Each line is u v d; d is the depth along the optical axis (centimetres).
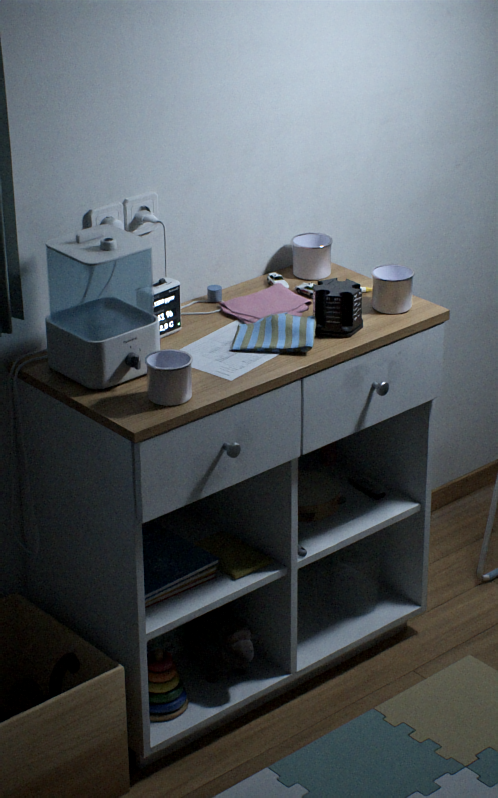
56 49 333.6
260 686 376.9
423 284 426.0
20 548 369.5
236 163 373.2
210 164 368.5
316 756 366.8
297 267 385.6
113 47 342.2
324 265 384.7
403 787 357.7
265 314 367.3
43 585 368.4
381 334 360.7
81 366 337.5
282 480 362.0
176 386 331.1
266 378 343.1
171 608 356.0
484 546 419.9
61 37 333.5
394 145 403.2
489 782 358.9
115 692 346.2
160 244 366.8
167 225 366.4
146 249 334.1
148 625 350.7
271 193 382.8
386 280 365.7
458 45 406.0
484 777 360.3
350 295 357.4
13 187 325.0
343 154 393.3
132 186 356.8
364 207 403.5
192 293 377.4
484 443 463.5
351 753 367.5
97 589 352.2
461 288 436.0
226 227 377.5
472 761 364.9
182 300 376.2
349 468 406.6
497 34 413.5
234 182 374.6
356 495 395.6
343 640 391.8
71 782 346.6
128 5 341.2
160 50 349.9
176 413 330.3
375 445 398.6
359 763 364.6
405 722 376.7
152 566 363.2
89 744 346.3
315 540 378.7
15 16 325.2
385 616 400.1
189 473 336.8
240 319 366.4
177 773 363.8
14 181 337.4
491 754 366.9
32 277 347.9
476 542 443.0
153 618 352.9
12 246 330.7
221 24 357.9
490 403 459.4
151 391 333.0
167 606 356.7
